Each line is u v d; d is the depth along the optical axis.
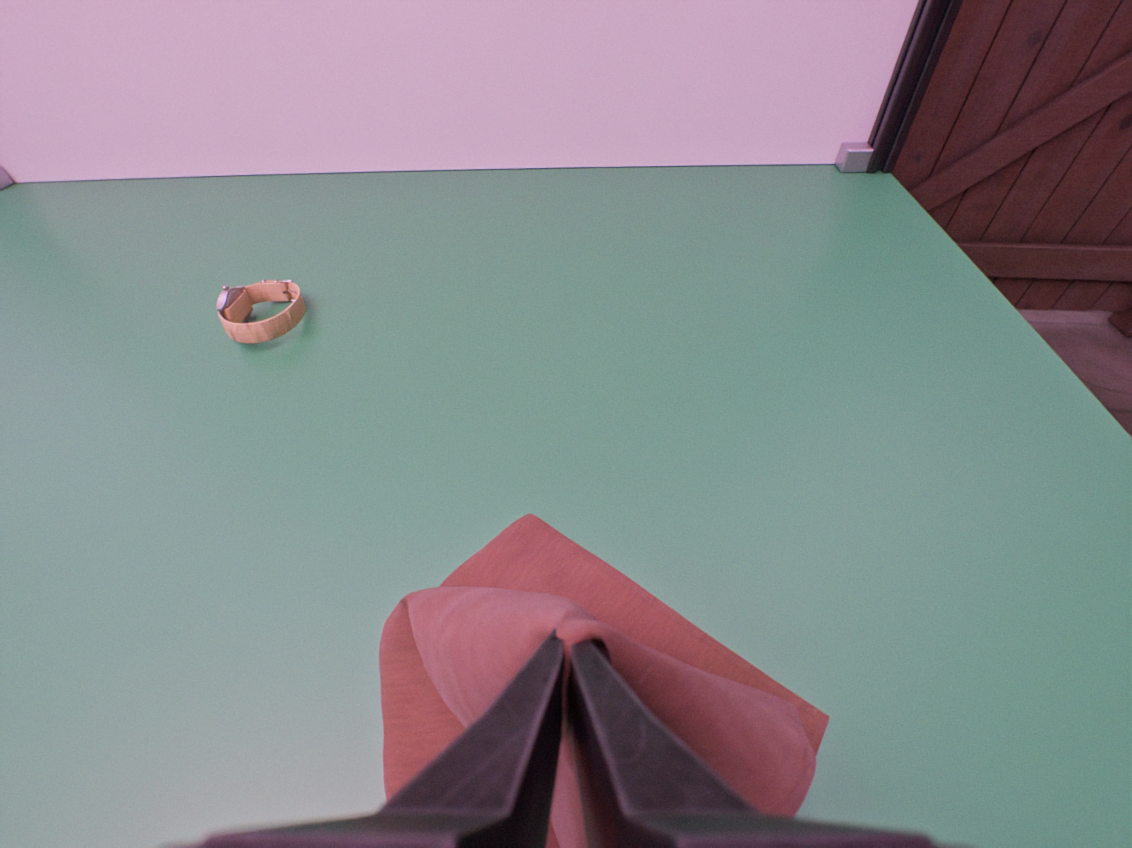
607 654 0.110
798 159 0.603
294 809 0.192
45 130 0.664
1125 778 0.184
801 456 0.299
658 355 0.371
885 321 0.384
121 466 0.322
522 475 0.300
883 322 0.384
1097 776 0.185
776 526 0.267
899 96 0.519
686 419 0.324
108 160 0.689
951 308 0.392
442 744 0.202
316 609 0.248
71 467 0.324
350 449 0.322
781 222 0.505
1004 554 0.249
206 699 0.222
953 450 0.295
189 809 0.194
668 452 0.306
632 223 0.521
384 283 0.464
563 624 0.110
